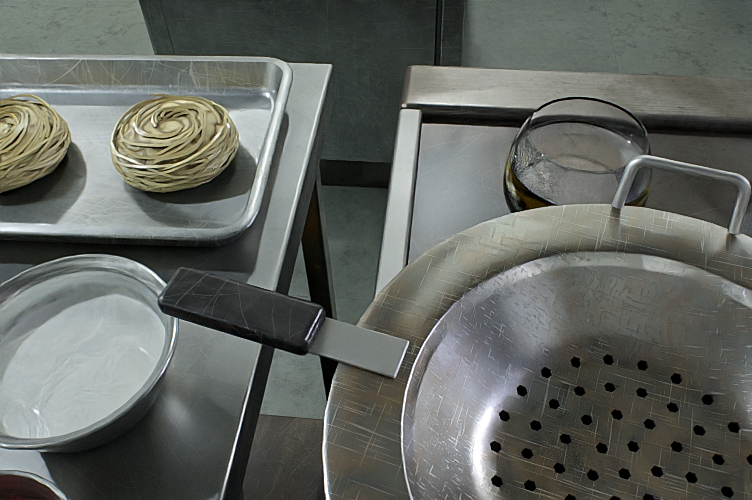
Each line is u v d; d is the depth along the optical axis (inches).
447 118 25.37
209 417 15.94
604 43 87.74
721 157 23.69
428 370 11.22
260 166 19.88
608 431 11.59
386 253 20.63
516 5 94.28
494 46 87.91
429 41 56.04
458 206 22.49
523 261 12.33
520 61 85.61
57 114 21.88
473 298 11.98
